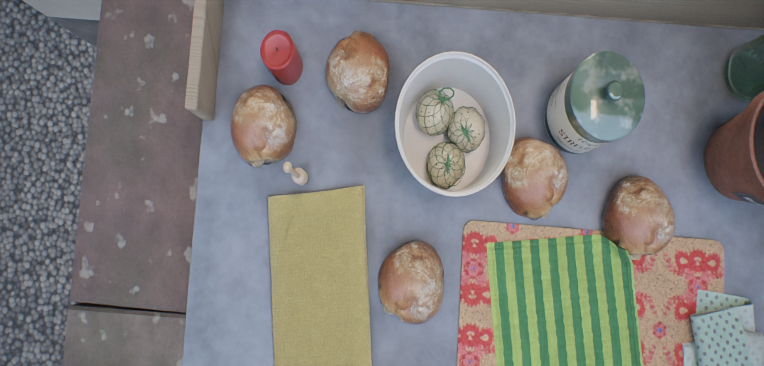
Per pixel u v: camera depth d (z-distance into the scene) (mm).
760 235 744
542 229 744
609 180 752
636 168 754
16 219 1622
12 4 1688
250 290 740
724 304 731
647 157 755
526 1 747
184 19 924
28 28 1680
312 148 759
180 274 882
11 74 1666
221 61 772
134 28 923
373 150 758
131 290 879
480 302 734
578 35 773
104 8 927
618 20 775
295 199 741
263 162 732
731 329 709
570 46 772
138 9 926
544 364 725
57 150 1642
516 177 704
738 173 666
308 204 740
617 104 633
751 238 743
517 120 761
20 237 1616
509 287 735
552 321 730
